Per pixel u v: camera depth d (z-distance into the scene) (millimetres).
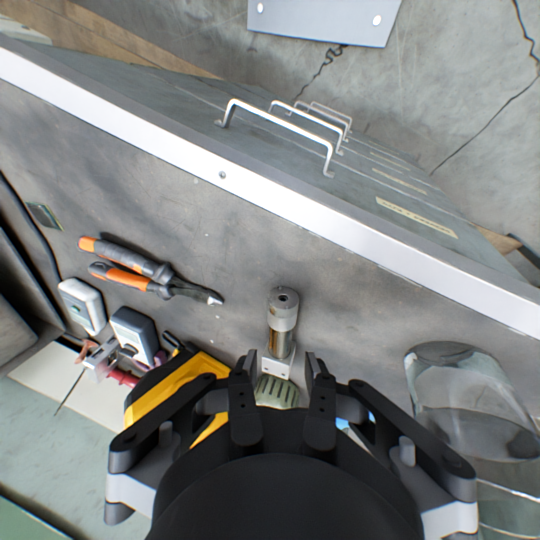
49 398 594
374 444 109
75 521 483
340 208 175
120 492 81
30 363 589
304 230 185
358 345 244
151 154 193
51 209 292
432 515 73
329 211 168
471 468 79
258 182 174
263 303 258
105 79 254
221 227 213
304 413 103
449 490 77
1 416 552
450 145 804
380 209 239
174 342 409
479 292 166
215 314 306
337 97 829
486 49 669
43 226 323
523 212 849
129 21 924
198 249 242
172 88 334
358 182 290
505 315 170
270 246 207
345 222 169
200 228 223
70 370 601
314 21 735
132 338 378
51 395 558
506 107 717
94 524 486
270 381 334
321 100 850
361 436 116
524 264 946
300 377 327
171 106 267
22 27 300
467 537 75
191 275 274
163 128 178
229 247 225
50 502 490
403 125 813
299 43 783
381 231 168
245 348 332
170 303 331
